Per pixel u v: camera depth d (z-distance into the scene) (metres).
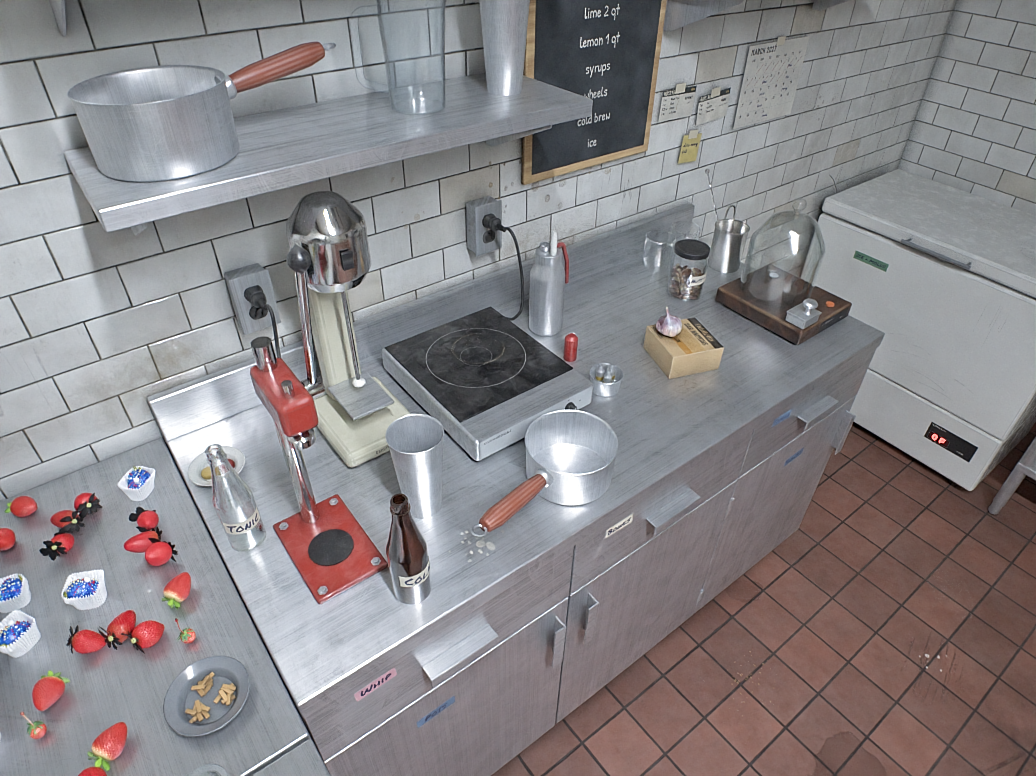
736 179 2.016
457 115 1.070
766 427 1.418
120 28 0.899
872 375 2.462
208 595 0.993
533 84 1.226
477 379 1.310
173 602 0.970
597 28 1.382
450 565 1.045
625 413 1.338
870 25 2.033
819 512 2.309
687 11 1.441
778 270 1.724
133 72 0.904
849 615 1.990
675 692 1.799
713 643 1.915
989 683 1.820
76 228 0.993
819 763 1.654
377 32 1.124
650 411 1.344
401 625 0.962
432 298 1.481
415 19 1.152
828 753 1.674
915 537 2.226
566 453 1.240
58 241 0.987
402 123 1.034
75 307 1.050
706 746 1.687
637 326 1.586
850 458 2.522
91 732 0.829
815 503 2.341
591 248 1.723
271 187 0.888
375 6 1.099
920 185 2.458
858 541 2.211
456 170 1.370
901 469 2.479
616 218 1.760
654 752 1.674
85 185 0.831
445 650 1.046
